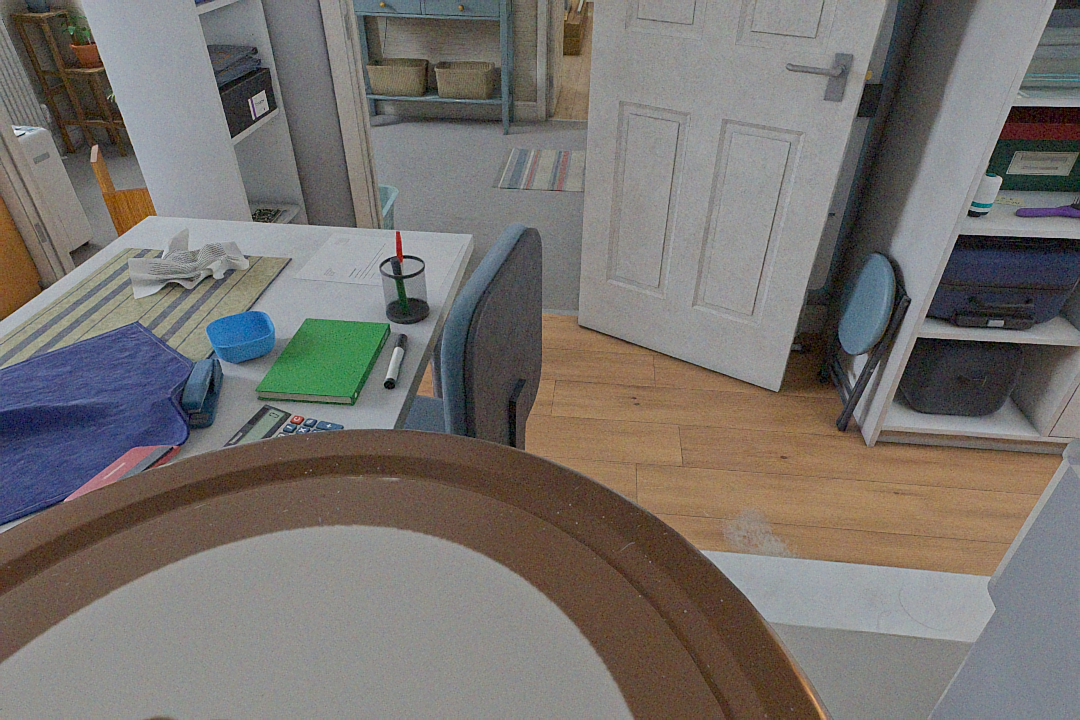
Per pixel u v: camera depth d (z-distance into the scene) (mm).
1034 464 2045
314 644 57
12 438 986
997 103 1538
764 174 1965
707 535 1807
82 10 3777
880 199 2120
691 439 2108
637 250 2314
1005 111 1524
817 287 2385
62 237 2919
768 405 2247
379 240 1531
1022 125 1793
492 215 3438
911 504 1908
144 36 1807
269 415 1013
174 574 63
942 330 1882
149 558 64
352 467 74
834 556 1760
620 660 56
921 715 166
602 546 66
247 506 69
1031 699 119
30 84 3675
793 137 1880
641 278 2361
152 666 56
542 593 61
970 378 1987
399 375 1129
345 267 1426
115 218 2539
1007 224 1717
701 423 2169
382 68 4318
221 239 1522
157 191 2057
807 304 2526
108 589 62
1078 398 1928
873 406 2067
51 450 968
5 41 3520
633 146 2138
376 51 4548
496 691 54
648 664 56
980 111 1603
